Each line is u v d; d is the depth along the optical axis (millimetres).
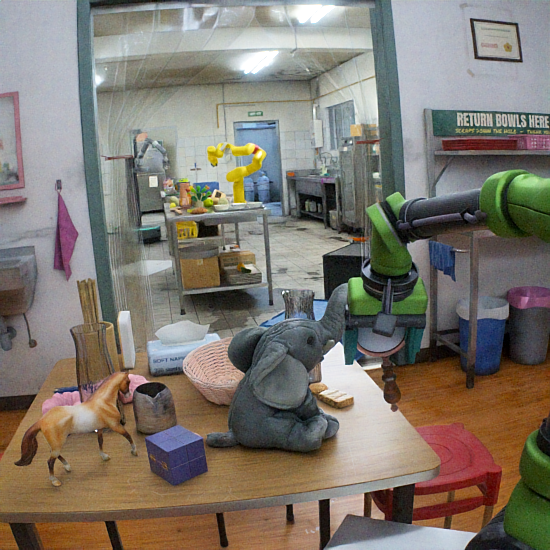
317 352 899
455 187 2996
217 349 1256
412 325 701
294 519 1787
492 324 2782
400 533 775
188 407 1090
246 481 812
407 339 757
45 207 2585
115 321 2766
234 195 5006
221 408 1080
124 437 967
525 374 2820
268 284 4592
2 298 2333
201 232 7733
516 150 2713
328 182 8642
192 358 1188
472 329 2655
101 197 2652
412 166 2920
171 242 6059
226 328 4065
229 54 7789
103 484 807
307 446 869
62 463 869
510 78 2936
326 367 1264
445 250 2717
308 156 11440
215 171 11124
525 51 2923
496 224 445
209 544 1664
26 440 777
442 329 3156
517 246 3155
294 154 11373
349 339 729
